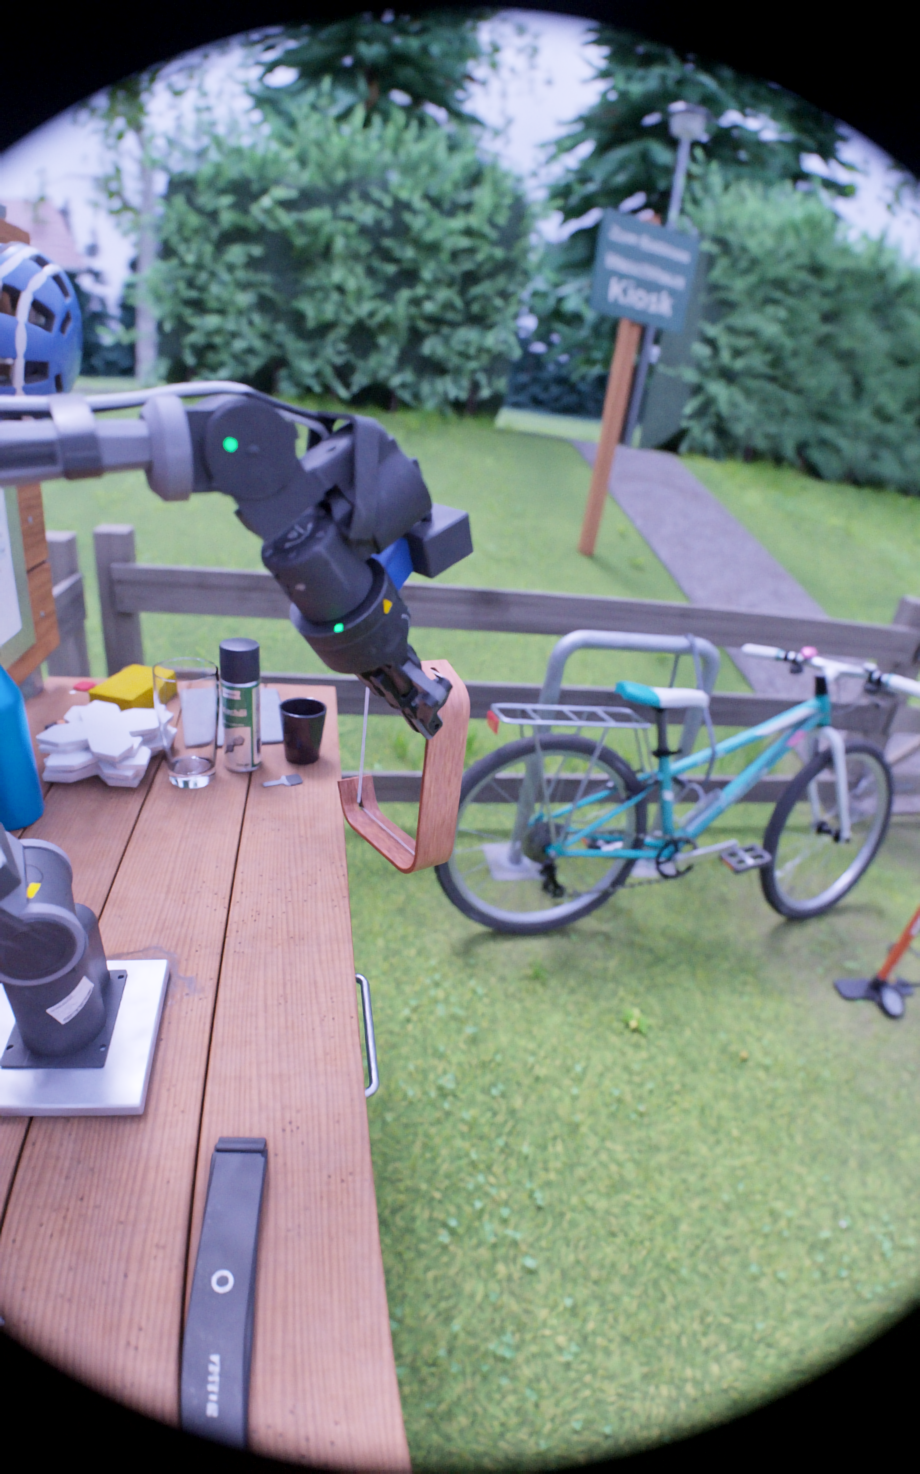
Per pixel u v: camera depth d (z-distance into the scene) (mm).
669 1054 1462
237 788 819
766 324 5620
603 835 1757
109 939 572
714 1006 1608
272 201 4662
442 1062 1384
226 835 731
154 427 311
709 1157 1235
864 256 5399
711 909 1958
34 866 411
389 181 4884
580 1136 1257
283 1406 287
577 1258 1042
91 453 298
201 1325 310
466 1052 1414
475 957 1673
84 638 1644
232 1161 400
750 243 5496
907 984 1696
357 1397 298
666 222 8505
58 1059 439
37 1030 424
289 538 394
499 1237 1065
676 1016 1567
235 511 381
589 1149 1234
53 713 933
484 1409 814
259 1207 377
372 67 6783
